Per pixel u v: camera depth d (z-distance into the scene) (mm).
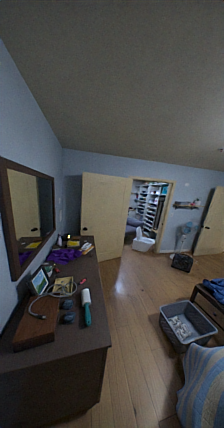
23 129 671
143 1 361
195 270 2192
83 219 1840
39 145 902
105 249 2222
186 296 1604
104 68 566
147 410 737
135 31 429
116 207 2056
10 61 540
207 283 1258
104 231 2090
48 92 731
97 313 672
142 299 1512
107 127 1083
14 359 473
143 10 379
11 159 576
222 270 2250
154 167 2113
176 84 622
